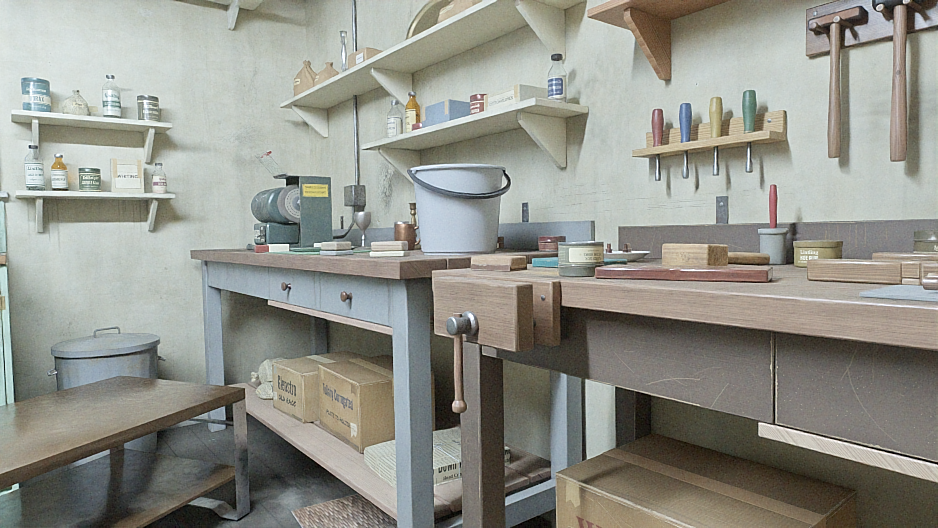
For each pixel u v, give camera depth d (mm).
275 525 1968
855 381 691
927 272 766
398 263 1362
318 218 2445
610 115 1708
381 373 2130
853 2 1196
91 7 2748
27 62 2608
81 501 1808
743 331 794
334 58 3103
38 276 2651
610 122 1709
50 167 2668
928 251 1030
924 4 1105
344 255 1755
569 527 1208
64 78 2692
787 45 1316
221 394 1948
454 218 1608
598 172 1751
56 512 1739
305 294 1930
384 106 2718
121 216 2843
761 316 725
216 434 2886
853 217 1227
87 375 2397
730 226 1415
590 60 1757
